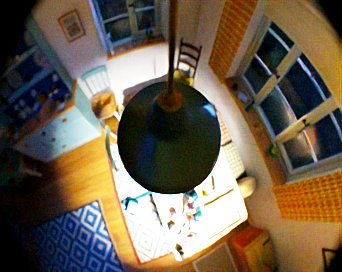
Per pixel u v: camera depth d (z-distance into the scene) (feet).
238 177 5.119
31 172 4.666
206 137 1.134
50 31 2.426
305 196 2.165
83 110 5.084
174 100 0.842
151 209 5.792
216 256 5.164
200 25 4.827
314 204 1.972
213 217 3.607
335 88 1.400
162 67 6.757
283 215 3.092
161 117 0.894
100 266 4.481
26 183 5.133
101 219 5.345
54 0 1.800
